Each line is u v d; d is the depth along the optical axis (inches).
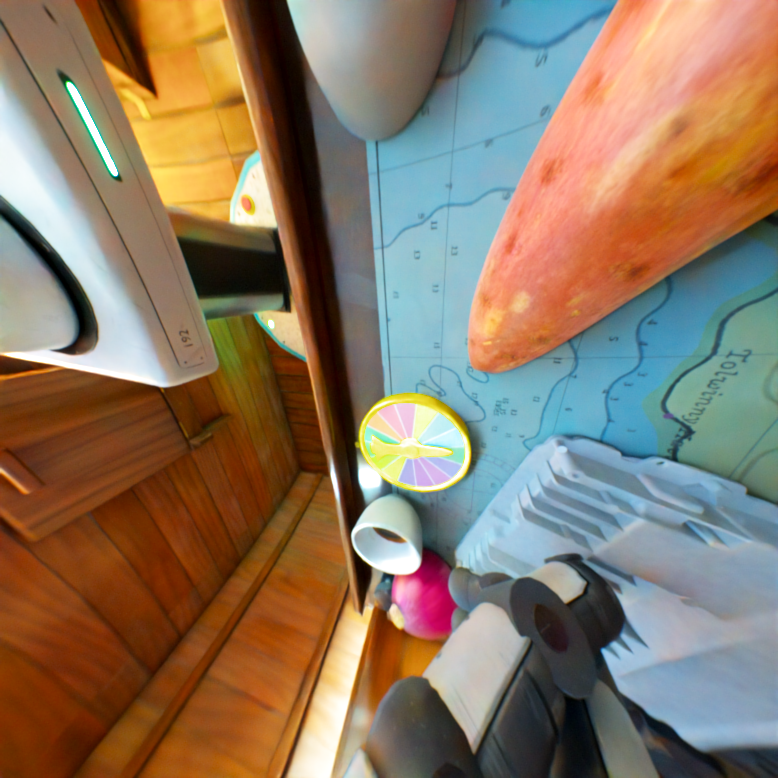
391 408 8.99
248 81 5.91
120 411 30.84
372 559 10.83
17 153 8.63
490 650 3.07
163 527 38.22
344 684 37.33
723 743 9.01
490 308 5.25
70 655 32.72
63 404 27.30
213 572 46.77
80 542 31.24
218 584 48.12
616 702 3.61
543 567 4.21
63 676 32.70
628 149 3.29
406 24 4.64
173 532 39.55
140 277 10.51
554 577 3.92
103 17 36.11
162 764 34.94
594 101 3.53
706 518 6.78
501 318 5.13
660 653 8.57
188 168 42.18
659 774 13.25
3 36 8.15
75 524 30.65
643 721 11.70
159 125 41.01
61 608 31.19
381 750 2.56
